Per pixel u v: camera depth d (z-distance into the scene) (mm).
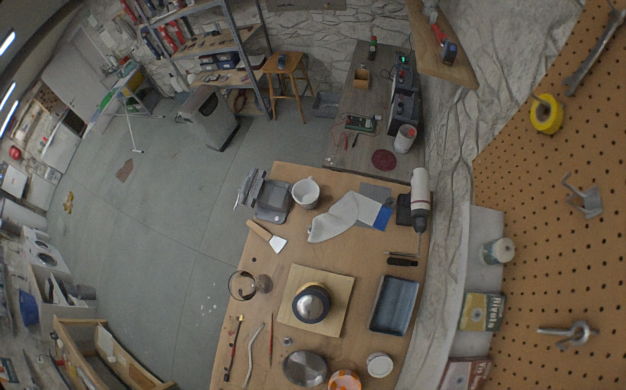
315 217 767
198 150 2101
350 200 781
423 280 648
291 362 565
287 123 2110
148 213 1860
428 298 574
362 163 979
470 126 515
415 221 555
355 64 1287
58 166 2268
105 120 2652
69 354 511
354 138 1037
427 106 1007
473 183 438
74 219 1976
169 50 1763
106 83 2383
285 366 549
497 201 326
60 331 589
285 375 524
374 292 653
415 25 591
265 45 1678
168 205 1871
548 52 156
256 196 688
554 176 174
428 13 627
